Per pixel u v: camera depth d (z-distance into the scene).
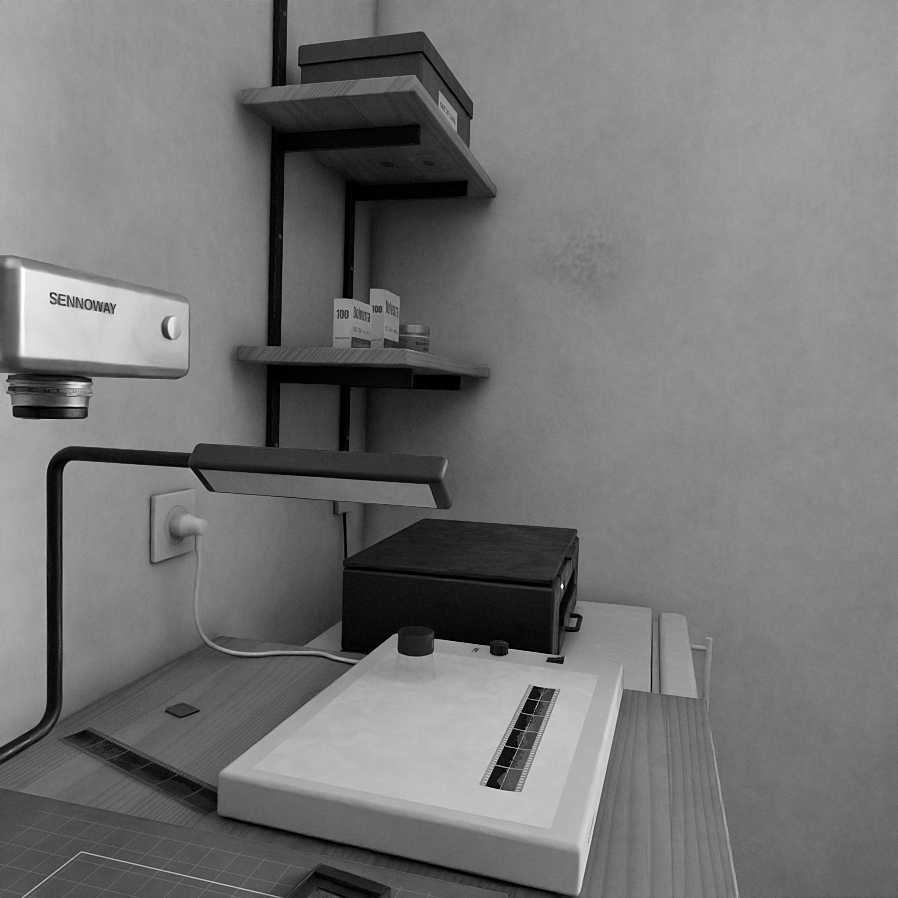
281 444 1.248
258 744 0.667
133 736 0.764
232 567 1.119
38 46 0.729
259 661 0.988
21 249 0.722
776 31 1.358
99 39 0.806
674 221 1.422
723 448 1.421
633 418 1.462
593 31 1.442
